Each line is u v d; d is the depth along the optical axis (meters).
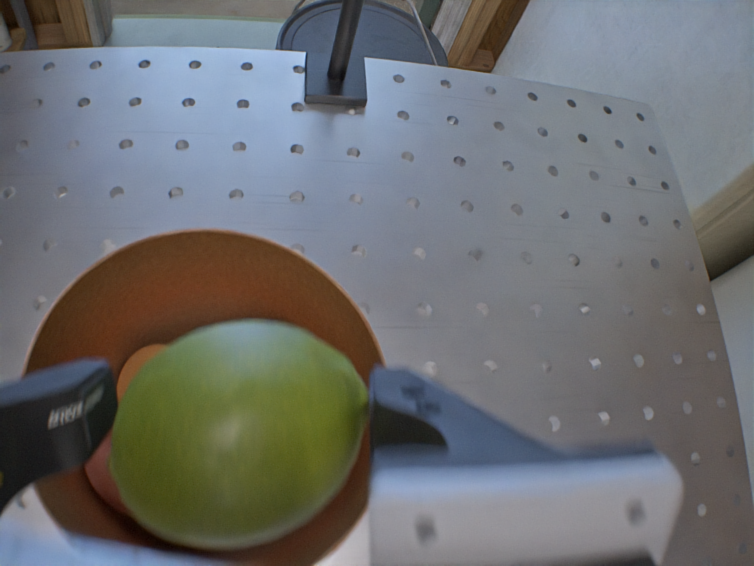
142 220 0.430
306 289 0.306
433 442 0.107
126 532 0.274
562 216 0.539
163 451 0.114
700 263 0.550
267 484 0.117
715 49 0.672
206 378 0.121
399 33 1.034
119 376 0.337
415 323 0.448
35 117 0.444
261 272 0.312
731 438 0.473
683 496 0.438
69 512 0.229
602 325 0.488
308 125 0.502
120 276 0.279
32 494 0.329
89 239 0.413
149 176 0.446
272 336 0.136
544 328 0.472
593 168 0.563
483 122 0.552
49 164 0.429
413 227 0.483
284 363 0.128
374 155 0.504
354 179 0.489
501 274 0.484
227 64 0.511
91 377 0.129
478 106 0.559
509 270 0.488
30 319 0.377
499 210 0.511
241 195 0.468
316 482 0.125
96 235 0.416
